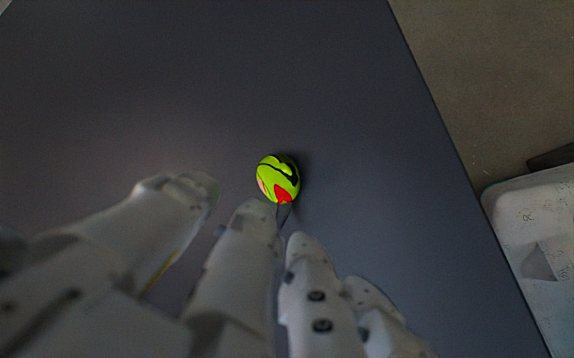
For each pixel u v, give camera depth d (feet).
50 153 1.149
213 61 0.827
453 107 2.964
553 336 1.895
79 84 1.068
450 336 0.603
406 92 0.627
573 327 1.853
